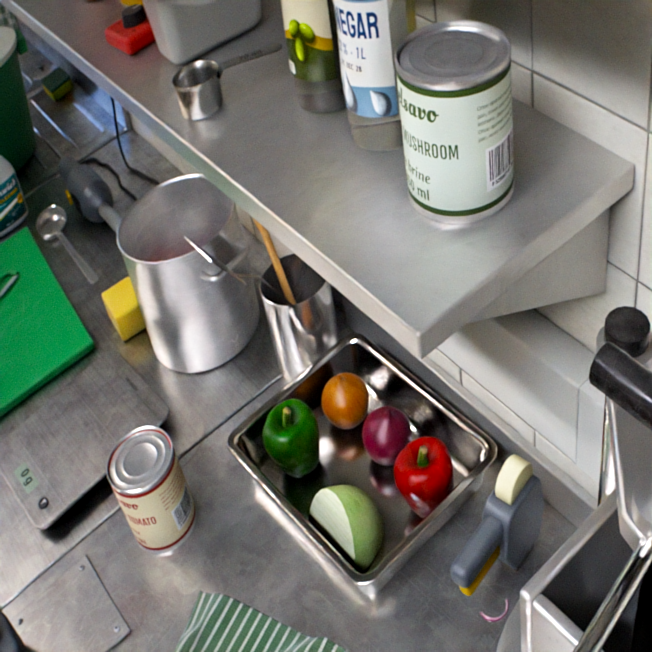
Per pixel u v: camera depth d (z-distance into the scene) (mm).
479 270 710
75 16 1115
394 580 1139
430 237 739
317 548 1173
